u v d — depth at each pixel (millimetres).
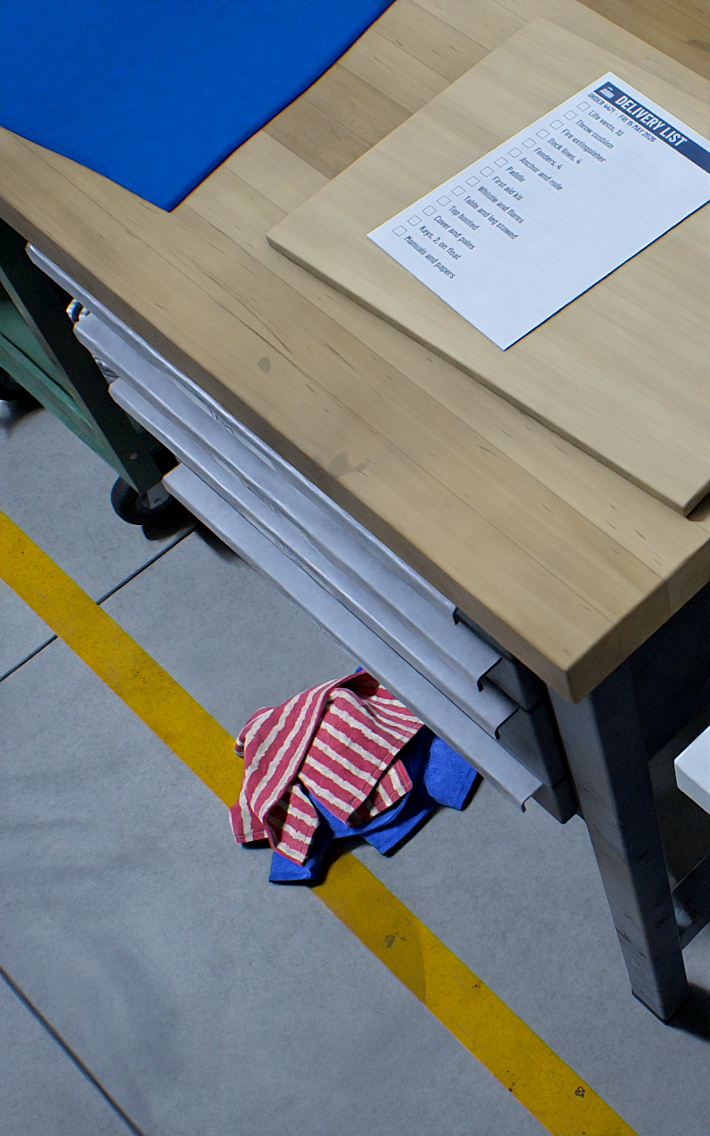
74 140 1107
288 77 1132
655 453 930
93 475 2081
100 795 1837
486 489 937
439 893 1756
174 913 1757
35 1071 1671
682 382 957
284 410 974
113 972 1724
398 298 1003
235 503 1230
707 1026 1666
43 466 2092
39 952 1740
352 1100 1641
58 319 1657
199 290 1030
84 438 1949
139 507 1992
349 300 1020
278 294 1025
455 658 1059
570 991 1691
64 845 1806
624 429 940
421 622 1074
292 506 1129
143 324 1034
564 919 1734
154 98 1127
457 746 1254
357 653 1301
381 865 1776
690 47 1132
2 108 1128
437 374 984
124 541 2023
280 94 1123
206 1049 1676
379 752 1781
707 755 840
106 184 1085
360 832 1775
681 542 911
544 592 897
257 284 1030
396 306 999
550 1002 1686
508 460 947
